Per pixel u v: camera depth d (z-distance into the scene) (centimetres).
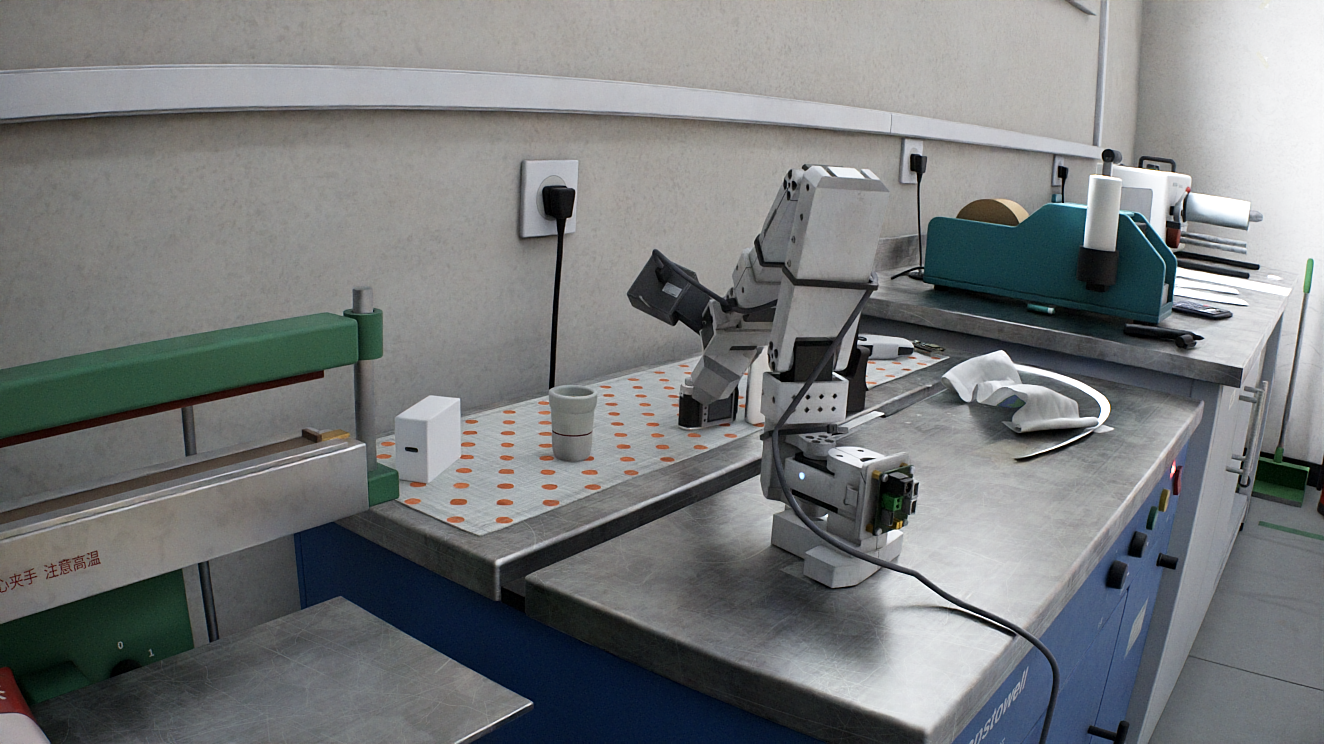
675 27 124.3
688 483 81.7
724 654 55.2
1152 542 108.7
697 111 128.2
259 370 55.4
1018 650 59.2
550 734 66.4
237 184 80.7
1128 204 216.9
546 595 62.4
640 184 125.1
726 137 137.9
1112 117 311.6
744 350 82.9
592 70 114.0
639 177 124.7
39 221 66.1
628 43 117.9
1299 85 303.9
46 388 44.3
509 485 78.1
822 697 51.5
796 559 68.2
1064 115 265.0
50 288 68.0
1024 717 70.5
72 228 68.6
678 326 137.4
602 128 117.4
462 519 71.0
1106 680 103.5
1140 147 344.7
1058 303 152.4
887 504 63.1
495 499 75.1
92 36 66.1
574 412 82.9
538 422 94.7
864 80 166.8
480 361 109.2
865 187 63.3
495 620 67.4
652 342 133.4
